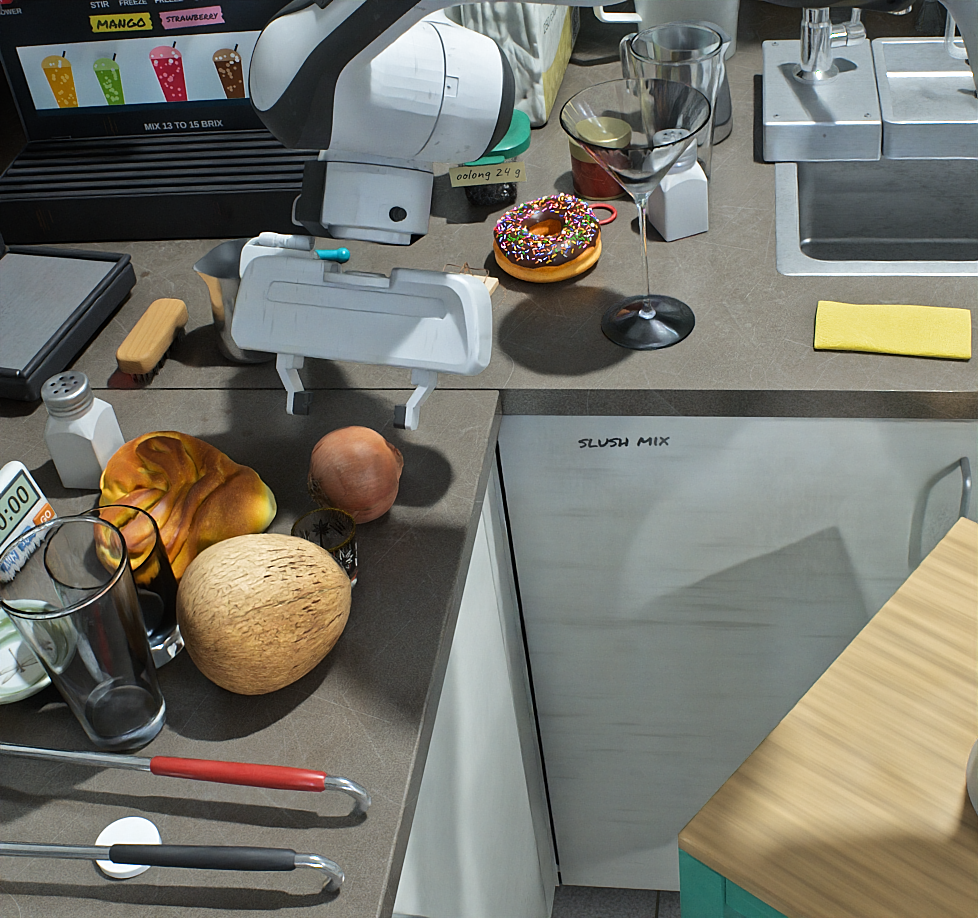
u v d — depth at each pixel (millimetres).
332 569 984
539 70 1536
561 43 1614
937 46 1550
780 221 1385
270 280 1094
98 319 1349
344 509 1084
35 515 1131
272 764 953
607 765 1595
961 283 1279
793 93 1485
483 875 1292
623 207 1437
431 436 1197
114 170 1514
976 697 1026
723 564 1363
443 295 1058
